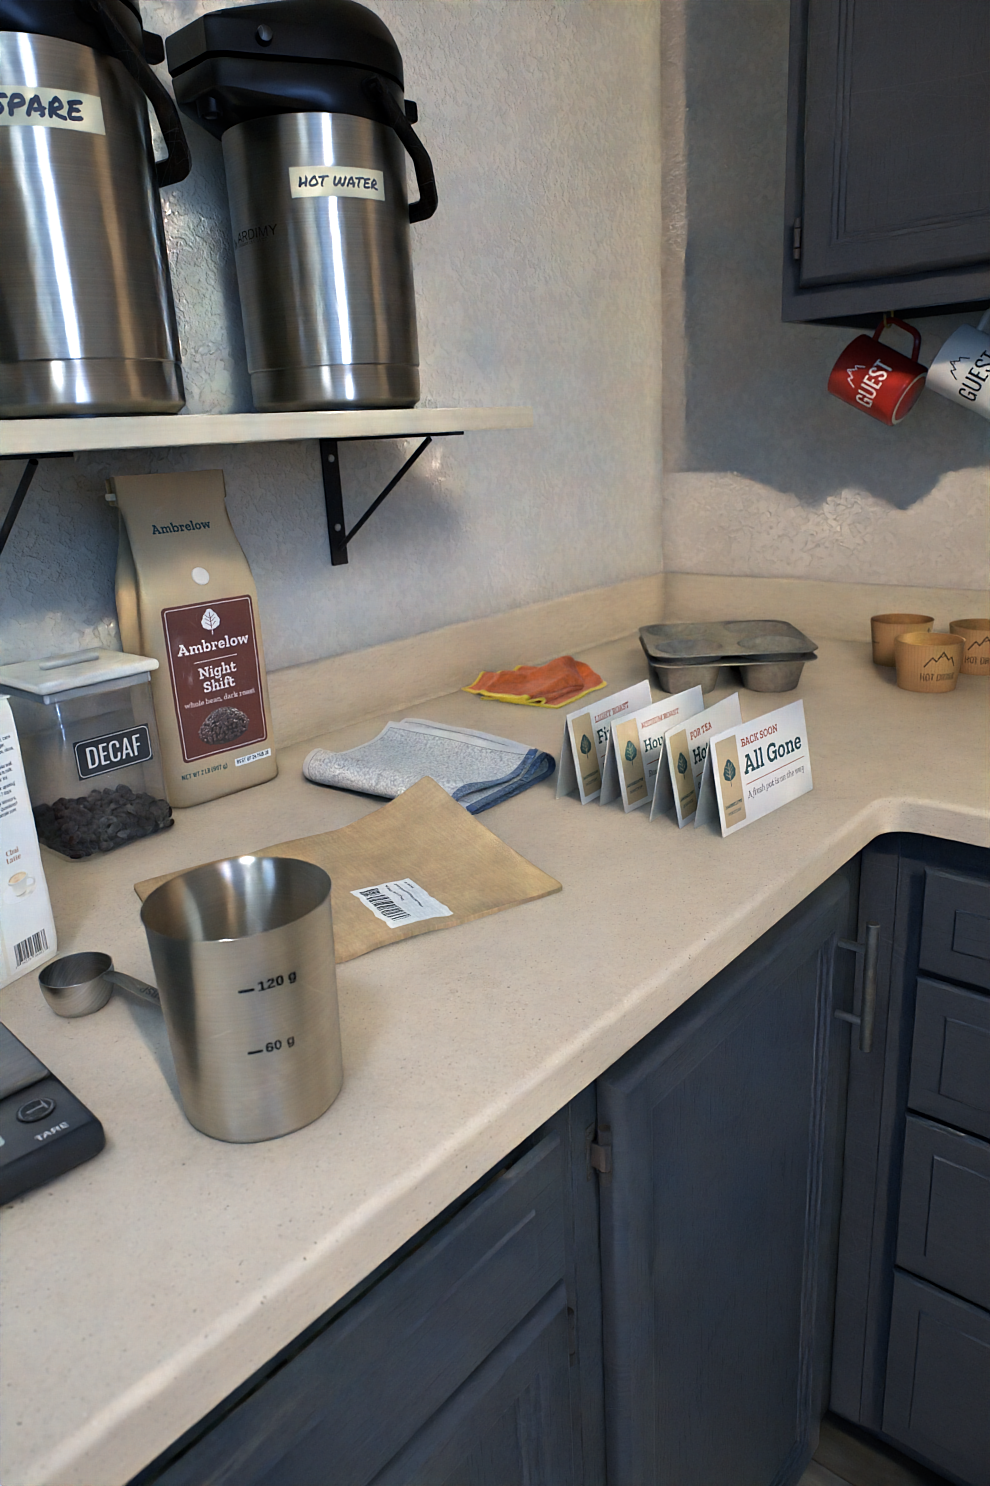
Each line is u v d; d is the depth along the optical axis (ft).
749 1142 2.832
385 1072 1.841
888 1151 3.505
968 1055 3.149
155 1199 1.559
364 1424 1.662
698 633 4.716
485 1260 1.863
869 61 3.542
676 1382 2.697
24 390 2.413
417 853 2.736
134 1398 1.240
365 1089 1.796
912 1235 3.459
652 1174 2.354
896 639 4.214
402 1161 1.613
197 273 3.340
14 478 2.993
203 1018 1.589
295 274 2.983
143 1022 2.043
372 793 3.193
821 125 3.669
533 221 4.546
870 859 3.264
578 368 4.954
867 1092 3.493
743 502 5.389
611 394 5.194
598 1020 1.968
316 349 3.039
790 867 2.588
